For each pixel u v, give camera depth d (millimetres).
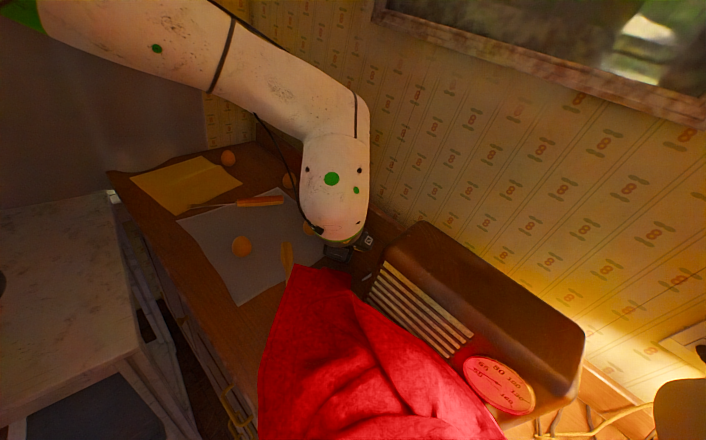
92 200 662
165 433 925
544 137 464
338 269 665
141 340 483
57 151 684
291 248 679
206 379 1201
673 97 341
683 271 406
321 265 664
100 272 529
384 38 598
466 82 517
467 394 444
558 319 428
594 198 447
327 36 701
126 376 476
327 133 376
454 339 430
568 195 470
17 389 378
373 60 635
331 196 341
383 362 462
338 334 513
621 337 490
